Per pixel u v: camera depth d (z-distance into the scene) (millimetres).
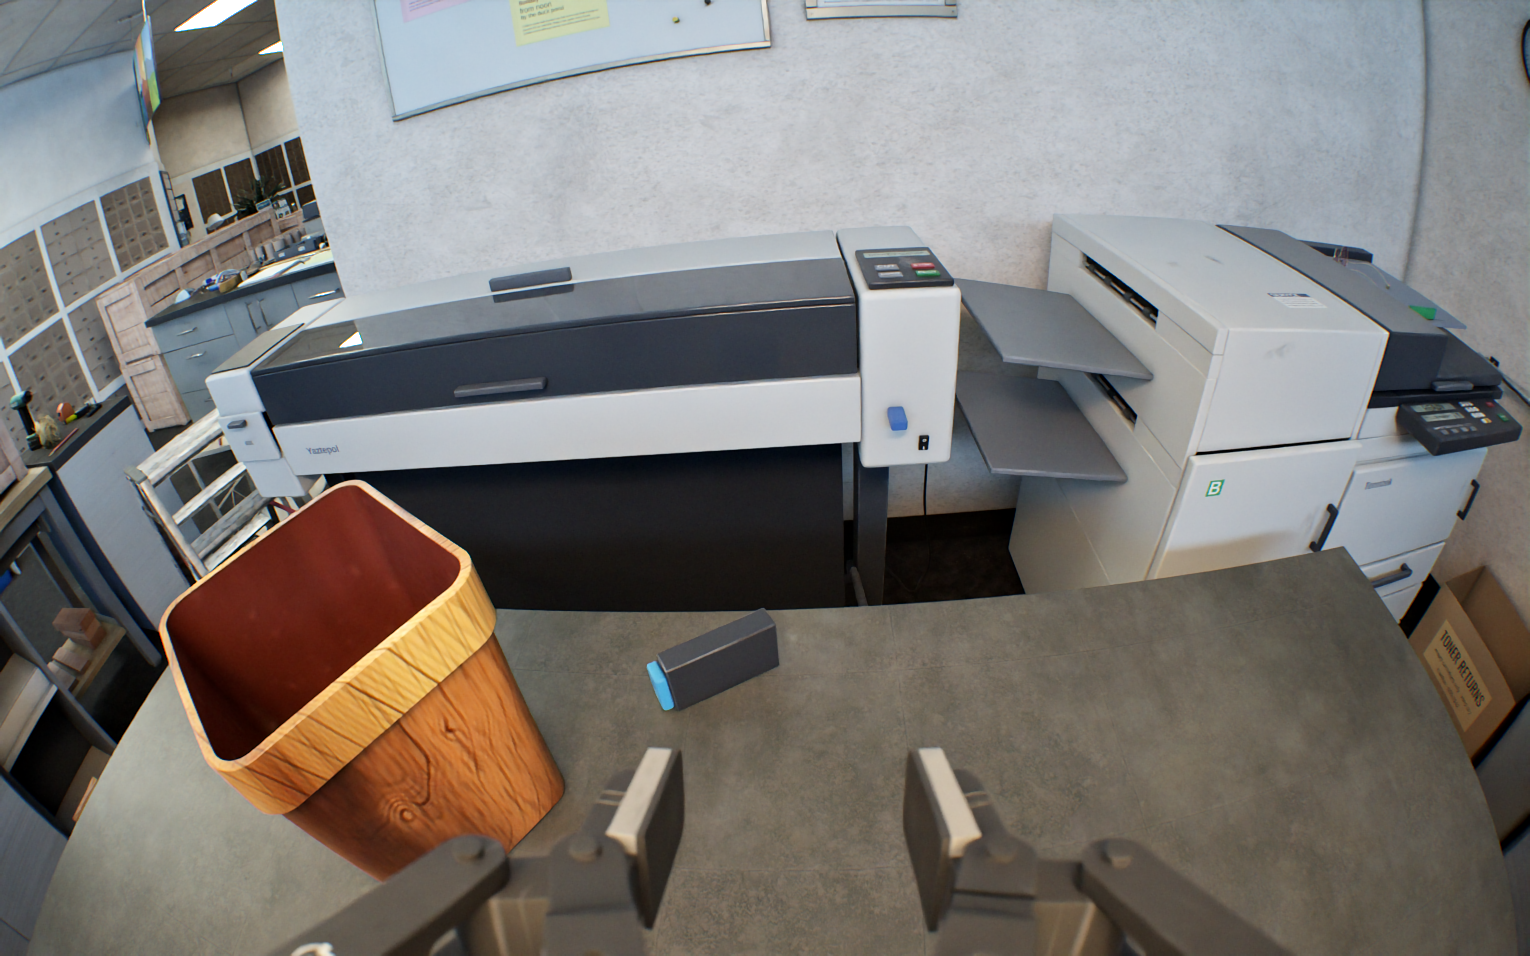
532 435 1016
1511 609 718
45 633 1689
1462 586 910
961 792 102
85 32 1970
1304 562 666
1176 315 778
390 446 1049
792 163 1303
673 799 118
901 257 942
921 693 643
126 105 2958
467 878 75
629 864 90
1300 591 628
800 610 770
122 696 1454
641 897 93
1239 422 745
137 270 3406
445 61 1178
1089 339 958
